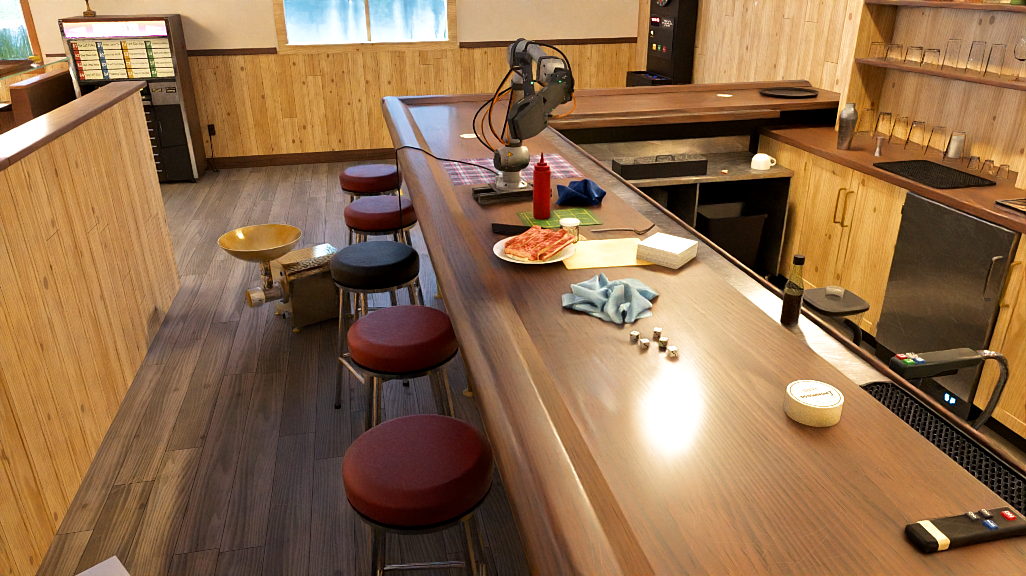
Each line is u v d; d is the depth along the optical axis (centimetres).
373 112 741.5
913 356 148.1
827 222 390.3
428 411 322.9
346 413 322.1
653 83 646.5
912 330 333.0
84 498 271.2
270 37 693.6
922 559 96.3
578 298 172.7
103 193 334.4
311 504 267.0
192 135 670.1
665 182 389.4
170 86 640.9
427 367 221.8
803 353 148.3
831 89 468.1
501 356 141.7
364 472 163.3
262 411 324.1
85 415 289.5
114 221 345.6
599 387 136.9
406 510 155.8
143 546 248.1
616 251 202.6
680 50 640.0
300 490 274.3
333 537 251.2
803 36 491.4
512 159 245.3
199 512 263.6
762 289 185.1
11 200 245.3
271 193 647.2
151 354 373.9
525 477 109.2
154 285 400.4
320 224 565.7
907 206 328.7
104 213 333.2
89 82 626.0
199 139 698.9
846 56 451.1
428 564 203.4
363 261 283.2
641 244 195.2
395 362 217.6
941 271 312.8
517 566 238.2
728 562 96.1
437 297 435.2
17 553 226.8
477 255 195.7
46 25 650.4
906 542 99.2
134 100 396.7
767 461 115.8
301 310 392.6
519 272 189.7
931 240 316.7
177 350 377.6
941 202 309.6
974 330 298.7
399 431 177.8
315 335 391.9
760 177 400.7
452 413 235.1
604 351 149.8
